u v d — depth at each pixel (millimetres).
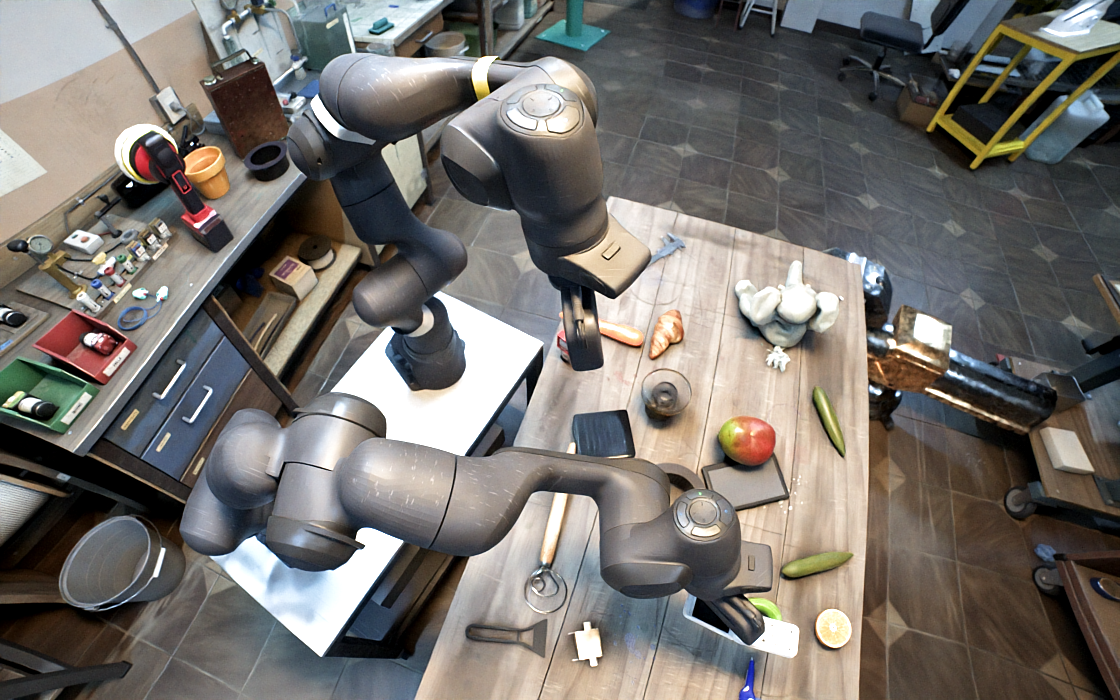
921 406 1994
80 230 1416
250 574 979
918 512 1733
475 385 1257
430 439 1175
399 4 2201
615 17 4038
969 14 3655
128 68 1448
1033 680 1424
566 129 400
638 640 876
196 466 1431
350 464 501
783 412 1143
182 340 1281
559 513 980
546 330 2191
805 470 1063
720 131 3065
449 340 1161
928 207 2751
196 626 1479
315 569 519
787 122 3176
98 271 1263
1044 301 2350
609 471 655
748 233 1468
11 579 1394
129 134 1120
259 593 959
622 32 3859
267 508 788
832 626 848
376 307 931
